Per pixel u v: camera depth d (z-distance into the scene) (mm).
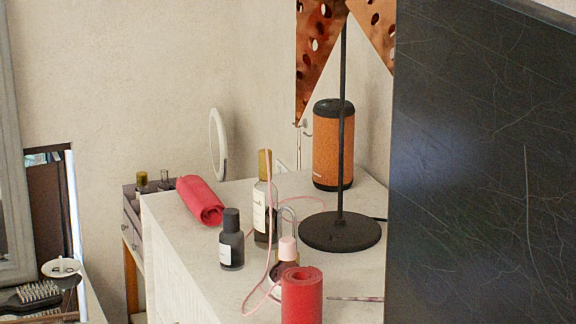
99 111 2619
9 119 2441
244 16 2563
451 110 1058
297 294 1402
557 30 869
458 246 1085
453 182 1075
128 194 2698
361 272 1597
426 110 1108
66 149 2660
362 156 2011
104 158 2670
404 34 1131
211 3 2624
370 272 1597
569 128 873
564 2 1340
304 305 1408
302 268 1440
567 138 878
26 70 2513
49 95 2557
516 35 928
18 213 2513
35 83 2533
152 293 1939
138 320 2782
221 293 1538
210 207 1736
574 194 880
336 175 1863
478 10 982
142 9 2564
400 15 1134
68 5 2493
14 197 2500
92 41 2547
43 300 2466
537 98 911
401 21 1133
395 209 1216
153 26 2590
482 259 1042
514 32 930
